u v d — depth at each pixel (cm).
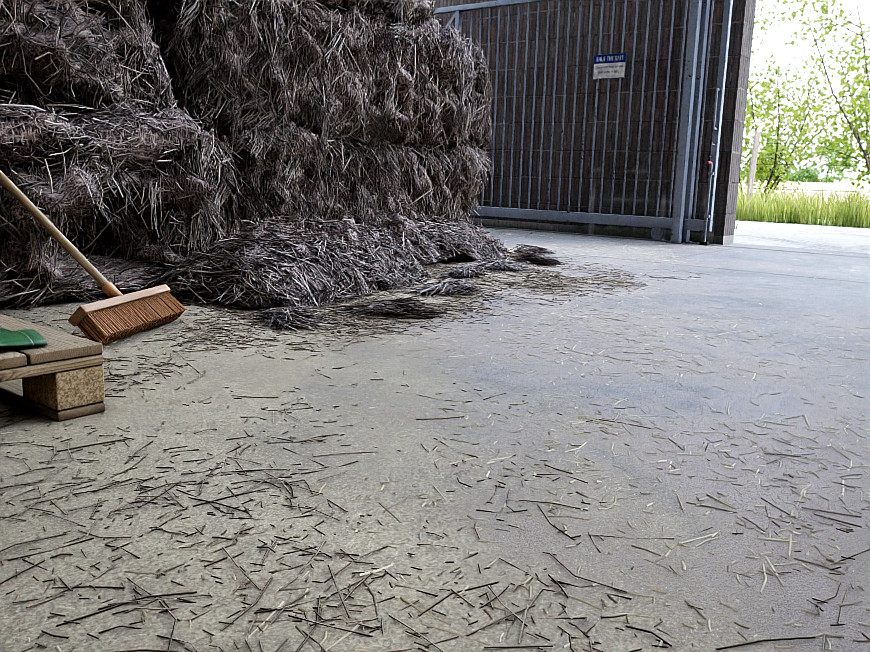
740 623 92.9
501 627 90.1
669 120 679.0
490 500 125.0
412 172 475.1
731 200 666.0
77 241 325.1
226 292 289.2
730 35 639.9
